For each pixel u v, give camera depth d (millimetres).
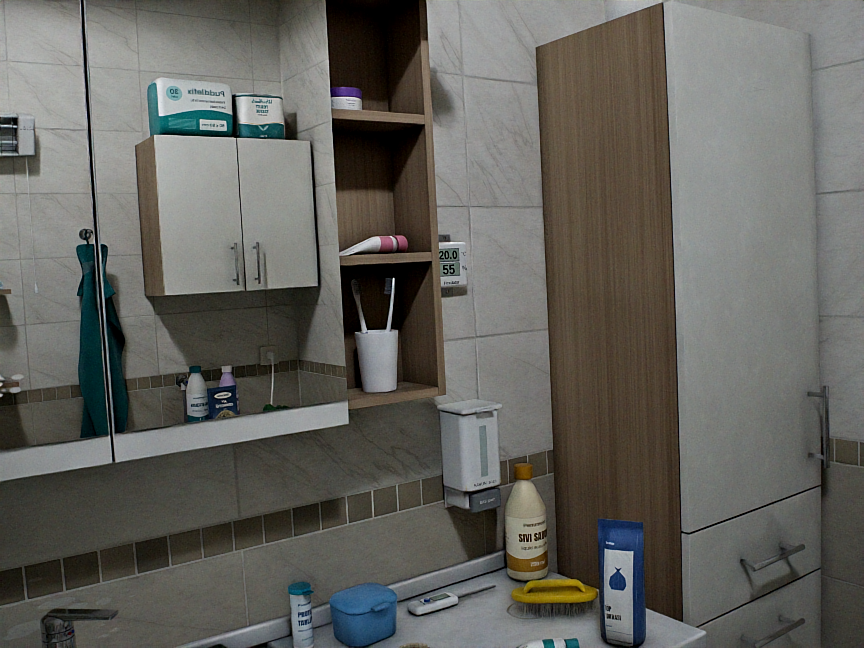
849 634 1686
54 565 1180
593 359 1615
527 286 1685
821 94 1650
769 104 1563
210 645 1299
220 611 1327
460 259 1561
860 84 1581
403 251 1428
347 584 1461
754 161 1538
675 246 1431
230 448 1331
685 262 1428
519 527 1557
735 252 1510
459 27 1572
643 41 1449
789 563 1642
